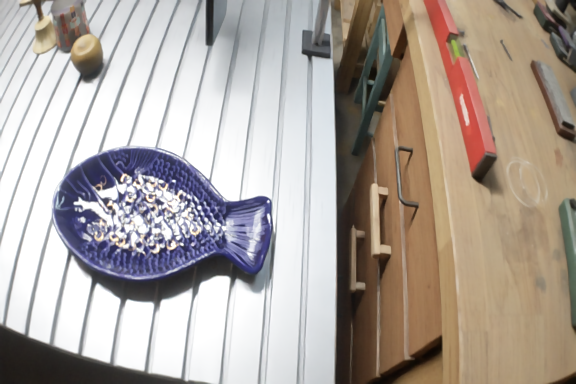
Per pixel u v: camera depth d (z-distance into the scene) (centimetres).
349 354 93.0
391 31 87.2
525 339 41.1
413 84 70.1
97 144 63.8
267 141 67.2
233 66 76.6
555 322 42.2
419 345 54.2
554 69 71.4
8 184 58.3
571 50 61.5
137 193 58.9
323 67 77.2
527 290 44.4
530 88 64.8
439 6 64.1
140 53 74.8
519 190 52.0
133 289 53.2
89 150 63.1
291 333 52.7
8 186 58.1
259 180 63.5
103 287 52.7
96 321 50.3
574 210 47.8
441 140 54.5
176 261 53.2
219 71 74.0
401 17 79.7
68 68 71.8
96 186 58.3
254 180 63.4
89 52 66.8
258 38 79.5
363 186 101.5
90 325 49.9
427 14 69.9
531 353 40.1
